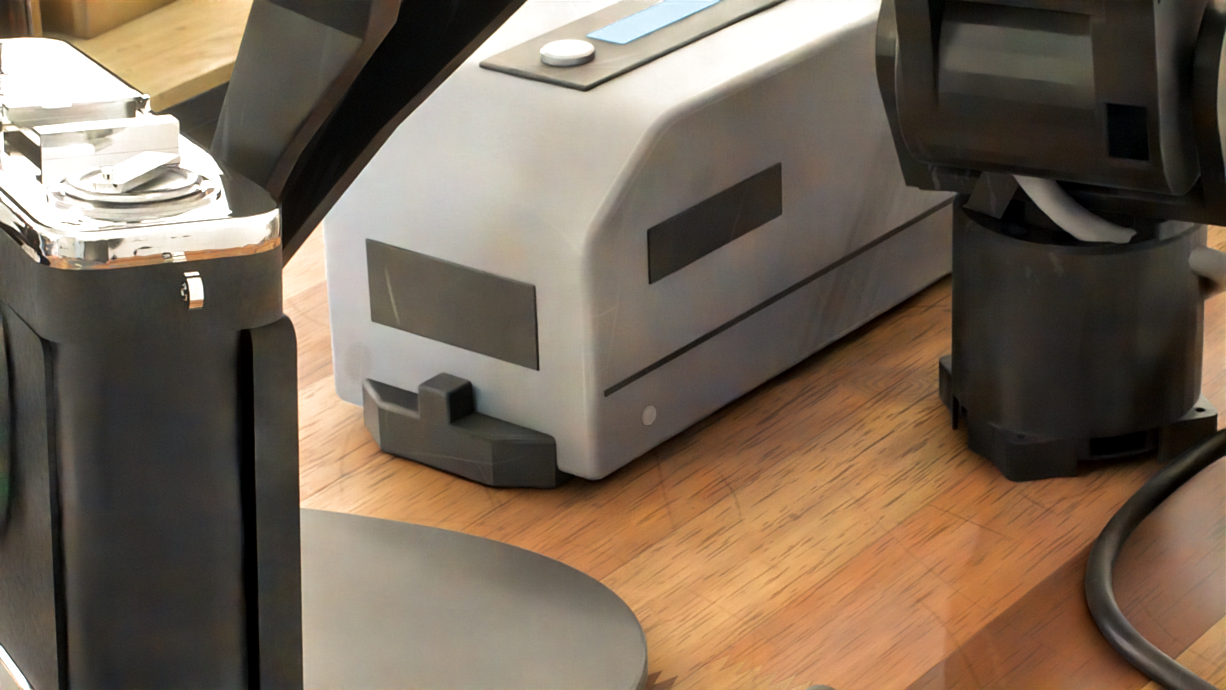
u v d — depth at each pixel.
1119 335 0.791
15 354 0.408
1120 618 0.731
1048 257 0.784
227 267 0.395
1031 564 0.768
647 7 0.854
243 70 0.421
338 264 0.829
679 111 0.792
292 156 0.427
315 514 0.778
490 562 0.754
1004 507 0.794
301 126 0.420
